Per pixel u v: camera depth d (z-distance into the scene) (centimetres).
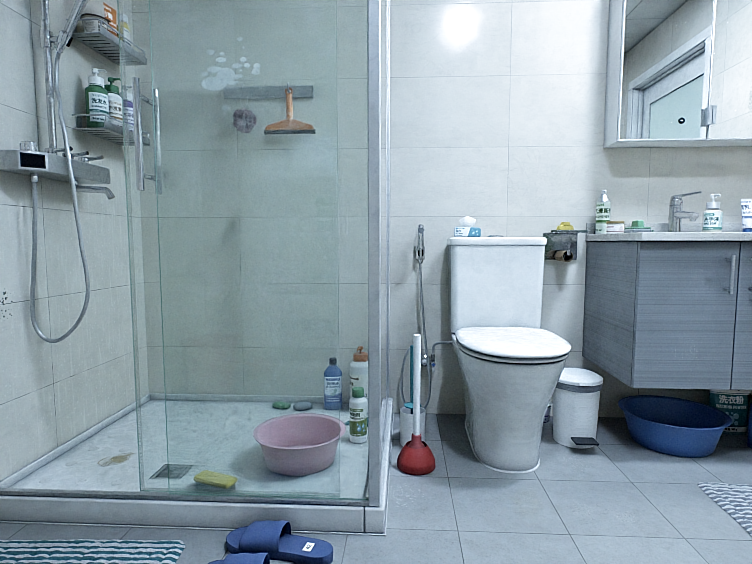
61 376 169.2
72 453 168.5
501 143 207.9
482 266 194.0
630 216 207.6
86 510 133.1
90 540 125.5
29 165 141.9
